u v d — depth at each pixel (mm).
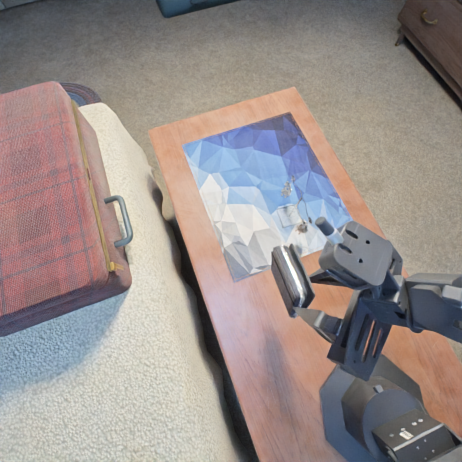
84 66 1506
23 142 451
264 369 505
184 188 634
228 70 1489
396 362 509
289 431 471
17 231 397
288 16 1646
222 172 648
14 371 463
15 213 407
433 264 1120
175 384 462
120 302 507
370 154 1301
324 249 218
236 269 568
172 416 445
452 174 1267
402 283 217
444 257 1131
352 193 630
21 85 1457
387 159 1293
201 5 1639
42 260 382
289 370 504
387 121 1371
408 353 514
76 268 378
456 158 1296
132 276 525
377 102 1414
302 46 1552
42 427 438
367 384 453
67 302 410
